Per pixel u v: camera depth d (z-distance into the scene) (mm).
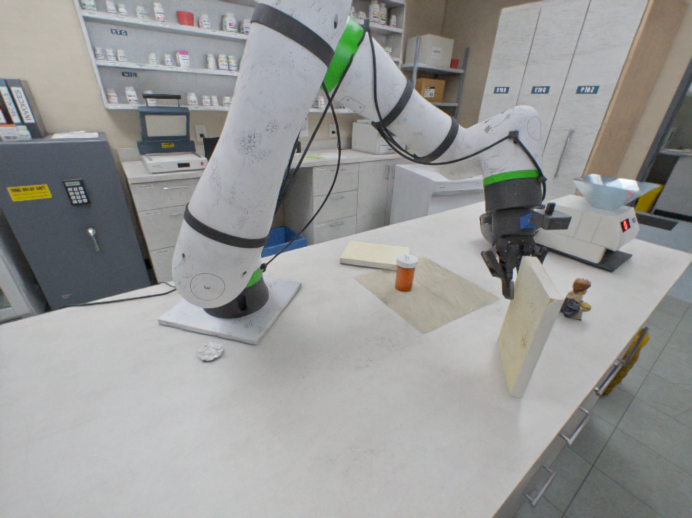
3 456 426
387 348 640
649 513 1185
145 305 742
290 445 454
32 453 431
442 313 754
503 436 478
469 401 532
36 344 615
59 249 1874
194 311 705
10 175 1633
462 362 613
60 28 1879
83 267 1982
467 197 2483
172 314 693
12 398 506
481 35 3272
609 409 1594
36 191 1716
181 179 2040
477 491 408
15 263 1846
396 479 418
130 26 2033
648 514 1182
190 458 432
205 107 2295
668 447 1423
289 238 2972
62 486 396
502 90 2532
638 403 1633
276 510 381
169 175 1979
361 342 654
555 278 932
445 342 663
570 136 2243
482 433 481
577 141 2217
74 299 2020
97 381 542
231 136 401
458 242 1153
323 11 353
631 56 1909
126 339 637
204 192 421
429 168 2705
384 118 610
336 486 407
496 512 394
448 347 649
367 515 380
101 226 1955
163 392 527
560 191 2380
